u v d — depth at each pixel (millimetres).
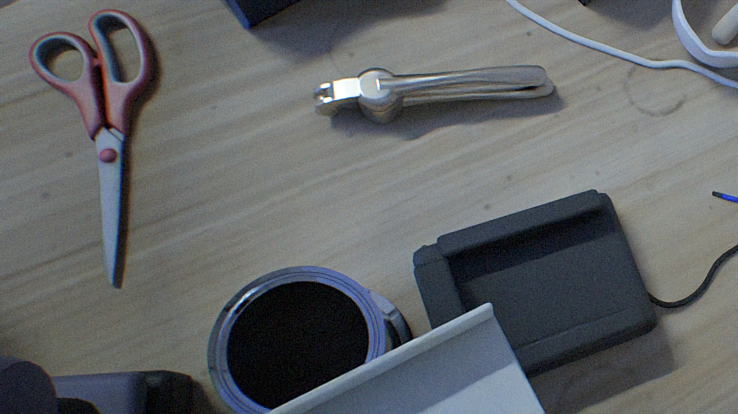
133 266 498
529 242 535
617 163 600
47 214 494
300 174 539
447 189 562
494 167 575
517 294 523
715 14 647
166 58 540
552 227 528
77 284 487
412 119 570
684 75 637
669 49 640
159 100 531
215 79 544
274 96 550
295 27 568
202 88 540
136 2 546
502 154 579
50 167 502
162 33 544
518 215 512
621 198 592
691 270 590
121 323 487
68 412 388
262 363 500
